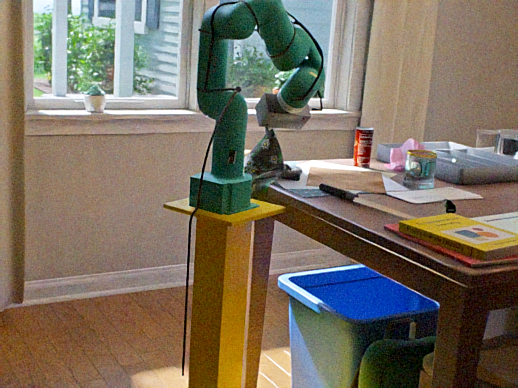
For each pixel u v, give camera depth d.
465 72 3.889
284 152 3.454
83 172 3.005
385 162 2.419
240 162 1.830
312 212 1.810
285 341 2.829
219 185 1.781
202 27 1.849
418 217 1.757
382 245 1.588
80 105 3.017
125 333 2.802
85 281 3.104
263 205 1.906
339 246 1.837
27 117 2.797
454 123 3.933
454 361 1.503
